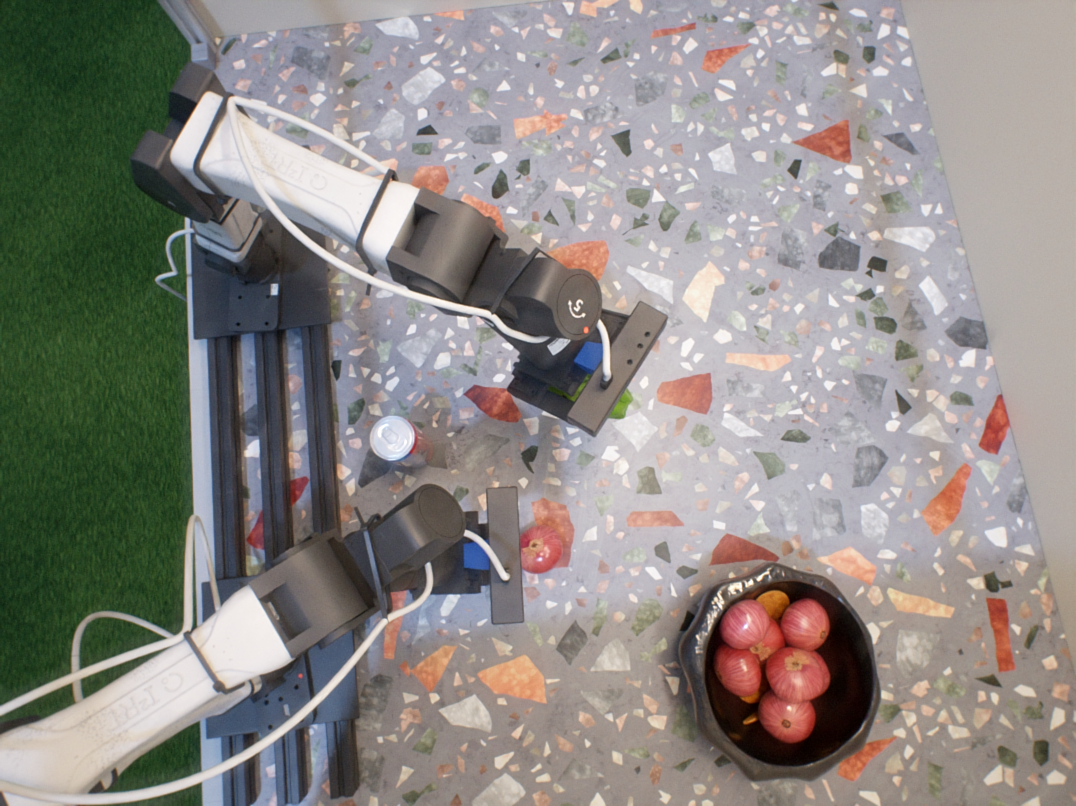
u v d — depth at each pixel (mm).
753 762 762
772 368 948
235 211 658
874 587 892
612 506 911
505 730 858
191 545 527
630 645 878
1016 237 878
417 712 862
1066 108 778
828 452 926
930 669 873
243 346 952
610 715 861
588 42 1044
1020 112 846
